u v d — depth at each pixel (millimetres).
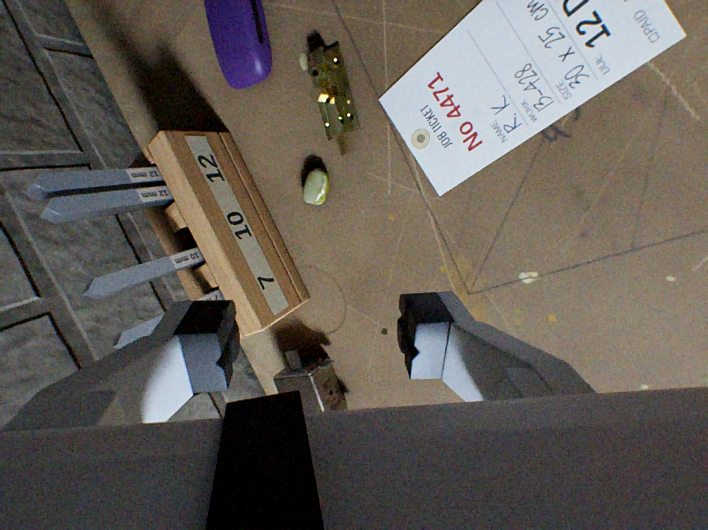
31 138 273
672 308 170
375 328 261
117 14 294
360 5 198
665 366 179
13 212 249
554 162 175
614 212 170
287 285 266
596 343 191
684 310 168
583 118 165
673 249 163
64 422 53
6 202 248
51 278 254
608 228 173
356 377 285
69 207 189
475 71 180
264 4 226
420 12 185
